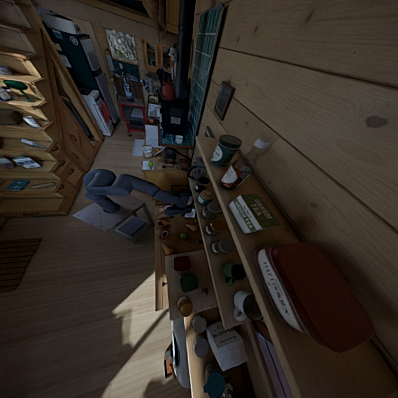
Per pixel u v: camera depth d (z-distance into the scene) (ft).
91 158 7.914
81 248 5.011
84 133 7.353
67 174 5.851
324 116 0.979
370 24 0.743
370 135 0.769
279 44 1.295
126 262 5.032
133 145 10.040
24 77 4.545
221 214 2.447
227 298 1.617
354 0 0.797
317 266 0.785
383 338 0.770
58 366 3.290
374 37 0.733
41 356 3.330
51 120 5.167
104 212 3.297
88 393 3.144
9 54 4.223
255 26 1.587
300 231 1.210
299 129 1.161
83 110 7.391
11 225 5.005
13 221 5.104
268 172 1.534
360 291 0.851
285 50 1.239
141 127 10.467
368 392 0.659
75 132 6.598
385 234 0.739
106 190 1.799
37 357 3.308
